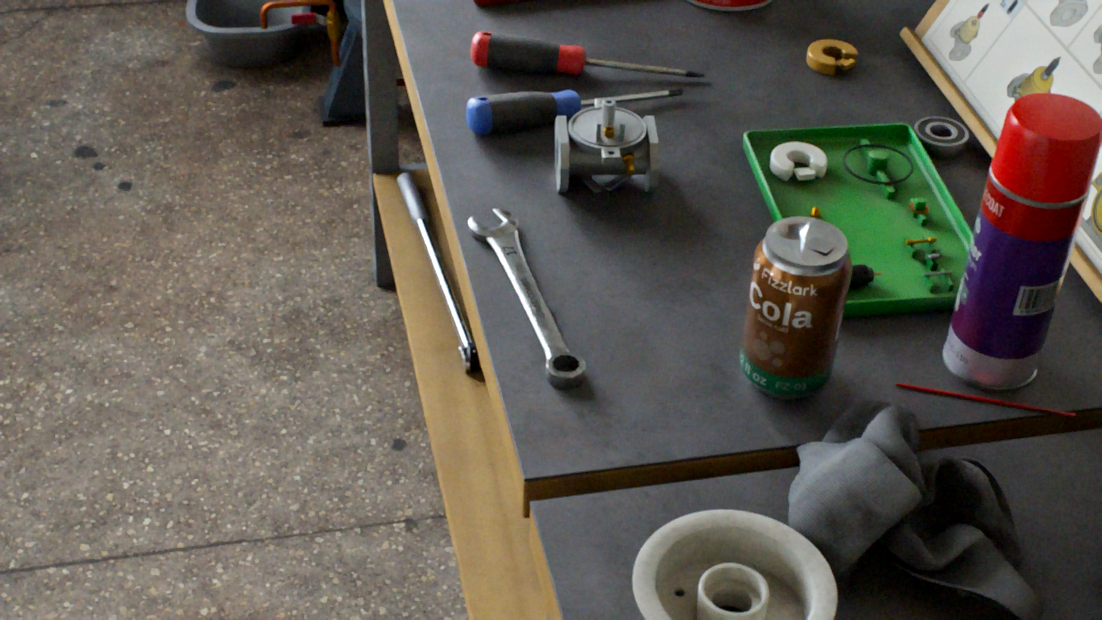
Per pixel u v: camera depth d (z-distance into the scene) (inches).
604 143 50.76
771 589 39.09
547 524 40.66
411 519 87.71
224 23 126.55
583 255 49.49
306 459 91.02
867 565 39.97
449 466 78.33
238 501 88.30
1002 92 54.82
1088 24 52.15
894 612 38.82
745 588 38.31
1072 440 43.78
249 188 111.45
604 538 40.36
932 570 39.09
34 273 103.26
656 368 45.49
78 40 126.21
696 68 58.50
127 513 87.32
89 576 83.78
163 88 121.17
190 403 94.29
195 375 96.21
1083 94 51.46
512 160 53.42
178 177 112.17
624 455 42.70
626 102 56.51
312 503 88.38
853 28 61.23
